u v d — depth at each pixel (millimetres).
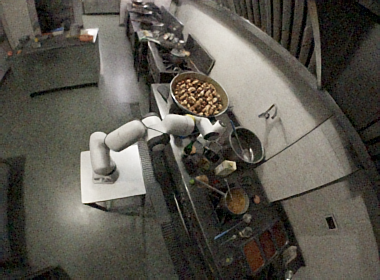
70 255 1072
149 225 1562
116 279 1114
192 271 1402
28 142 1469
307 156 864
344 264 612
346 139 607
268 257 893
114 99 2337
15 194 1097
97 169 641
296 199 1098
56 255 1003
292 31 628
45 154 1510
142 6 3191
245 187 1284
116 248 1306
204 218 1038
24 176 1254
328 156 724
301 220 1046
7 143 1305
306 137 855
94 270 1087
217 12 1503
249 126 1519
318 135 773
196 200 1096
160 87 1609
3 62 1538
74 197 1422
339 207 740
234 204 1060
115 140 647
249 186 1302
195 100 1399
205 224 1015
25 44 1192
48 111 1810
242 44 1337
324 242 819
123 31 3832
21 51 1148
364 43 270
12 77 1797
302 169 908
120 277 1141
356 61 352
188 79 1559
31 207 1133
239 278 839
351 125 540
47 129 1676
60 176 1469
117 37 3523
